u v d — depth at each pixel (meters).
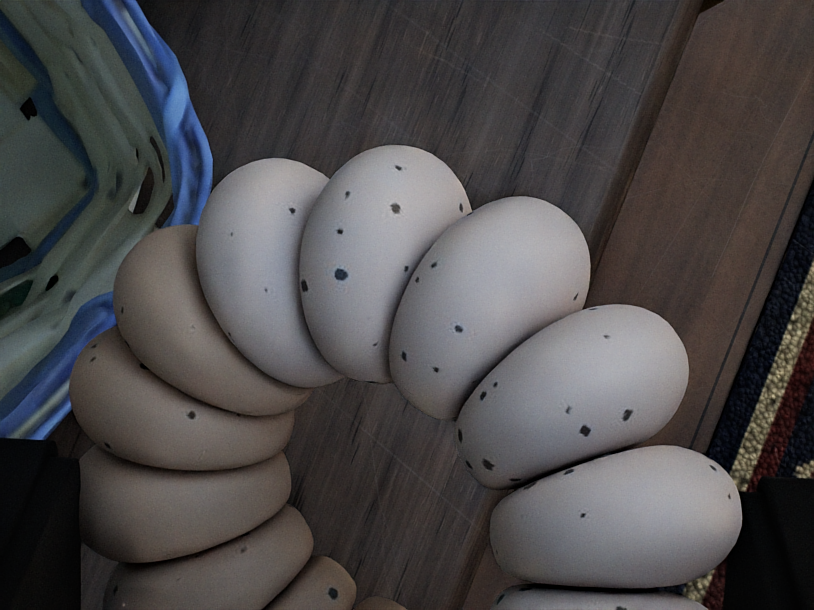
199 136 0.401
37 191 0.503
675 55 0.520
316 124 0.512
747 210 1.330
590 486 0.162
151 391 0.180
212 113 0.511
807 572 0.165
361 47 0.514
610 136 0.517
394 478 0.510
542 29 0.517
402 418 0.511
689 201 1.328
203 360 0.177
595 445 0.165
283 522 0.189
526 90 0.516
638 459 0.164
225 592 0.183
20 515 0.170
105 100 0.453
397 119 0.514
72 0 0.423
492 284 0.166
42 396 0.397
